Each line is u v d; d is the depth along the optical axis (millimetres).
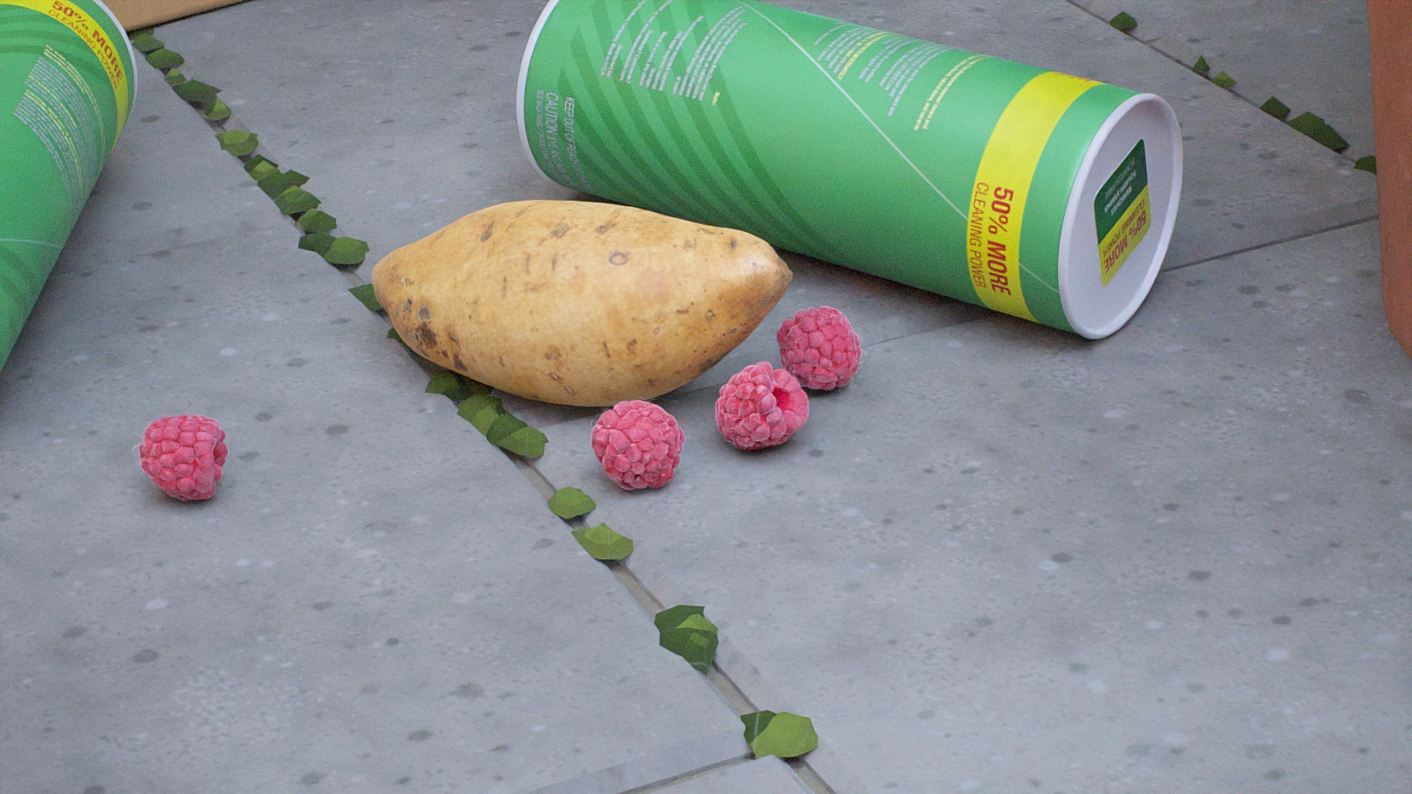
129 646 617
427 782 571
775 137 744
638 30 773
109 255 801
